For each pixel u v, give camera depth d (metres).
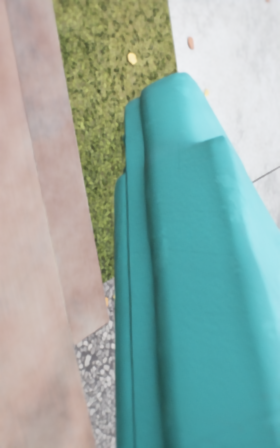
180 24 2.118
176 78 0.087
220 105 2.372
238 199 0.061
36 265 0.594
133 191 0.072
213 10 2.304
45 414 0.611
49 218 1.032
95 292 1.138
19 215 0.574
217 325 0.050
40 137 1.007
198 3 2.212
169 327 0.053
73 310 1.090
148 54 1.971
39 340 0.601
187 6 2.152
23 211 0.578
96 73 1.766
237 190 0.062
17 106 0.565
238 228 0.058
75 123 1.703
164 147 0.075
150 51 1.980
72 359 0.642
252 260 0.054
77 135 1.711
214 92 2.330
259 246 0.060
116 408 0.052
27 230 0.583
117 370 0.055
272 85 2.764
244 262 0.054
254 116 2.620
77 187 1.087
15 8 0.947
